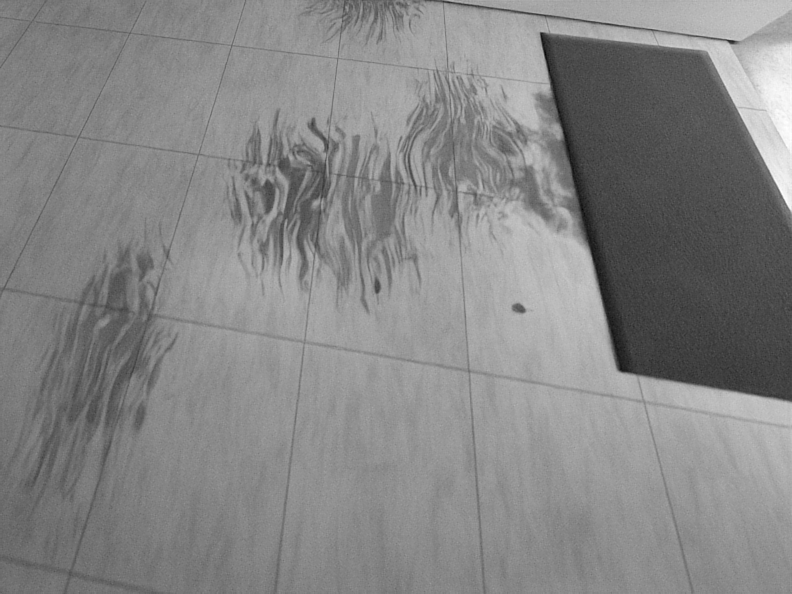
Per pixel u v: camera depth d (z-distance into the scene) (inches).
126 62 43.74
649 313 30.77
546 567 23.72
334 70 43.34
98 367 28.86
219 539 24.25
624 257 32.97
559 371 28.91
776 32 46.21
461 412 27.61
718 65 44.05
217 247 33.37
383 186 36.32
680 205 35.35
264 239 33.75
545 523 24.71
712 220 34.66
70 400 27.82
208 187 36.17
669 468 26.12
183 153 37.95
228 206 35.24
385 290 31.70
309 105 40.92
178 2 48.73
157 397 27.95
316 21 47.19
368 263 32.78
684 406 27.87
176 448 26.50
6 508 24.91
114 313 30.71
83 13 47.64
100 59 43.94
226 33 46.09
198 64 43.66
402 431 27.04
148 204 35.29
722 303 31.18
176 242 33.57
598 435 27.00
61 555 23.85
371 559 23.85
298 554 23.94
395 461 26.22
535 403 27.90
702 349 29.53
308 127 39.55
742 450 26.63
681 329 30.21
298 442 26.70
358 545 24.15
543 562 23.82
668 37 46.20
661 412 27.68
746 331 30.17
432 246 33.53
